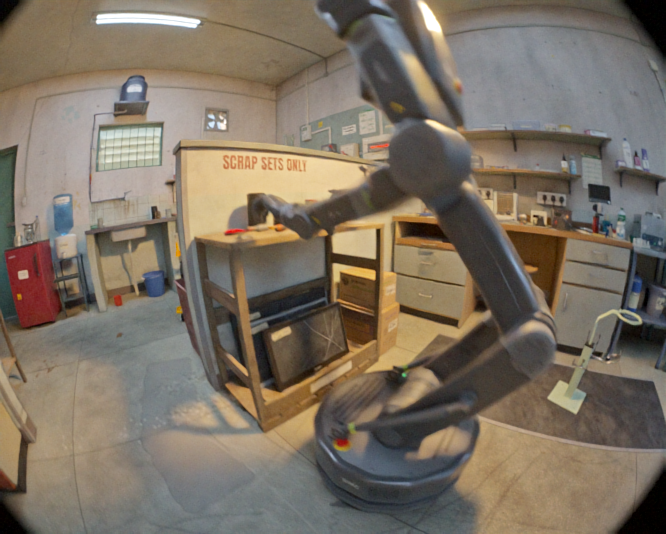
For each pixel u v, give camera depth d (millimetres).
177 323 1843
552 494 309
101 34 1042
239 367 884
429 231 2240
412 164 276
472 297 1773
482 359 368
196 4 1250
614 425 375
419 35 306
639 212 753
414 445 520
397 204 340
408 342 1536
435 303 1724
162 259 2816
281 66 2844
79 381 915
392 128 2297
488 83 1498
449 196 425
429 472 435
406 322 1818
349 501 511
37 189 1474
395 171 300
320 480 643
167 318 1925
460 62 1601
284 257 1297
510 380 329
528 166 1479
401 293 1926
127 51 1550
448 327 1672
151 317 1922
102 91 1767
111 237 1995
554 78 1029
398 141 281
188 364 1309
